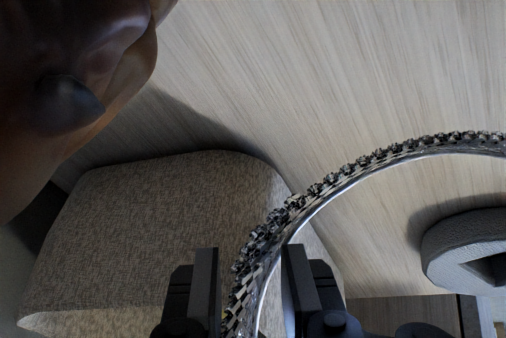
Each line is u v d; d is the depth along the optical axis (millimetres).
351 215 335
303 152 284
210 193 256
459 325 461
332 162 289
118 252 253
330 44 219
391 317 491
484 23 202
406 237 351
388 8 201
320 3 203
